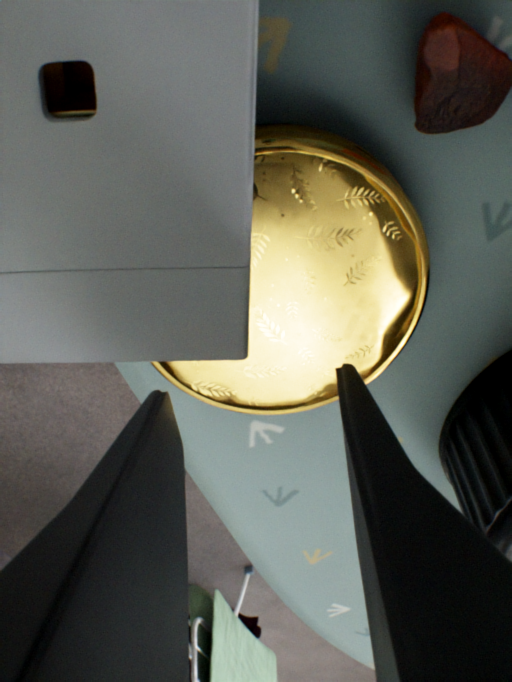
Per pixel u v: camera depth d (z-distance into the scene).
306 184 0.133
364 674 2.554
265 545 0.247
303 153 0.128
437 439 0.211
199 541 1.735
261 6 0.118
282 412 0.178
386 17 0.121
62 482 1.529
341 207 0.137
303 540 0.246
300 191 0.134
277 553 0.251
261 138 0.128
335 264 0.146
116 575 0.064
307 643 2.264
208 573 1.857
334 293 0.151
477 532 0.051
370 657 0.337
